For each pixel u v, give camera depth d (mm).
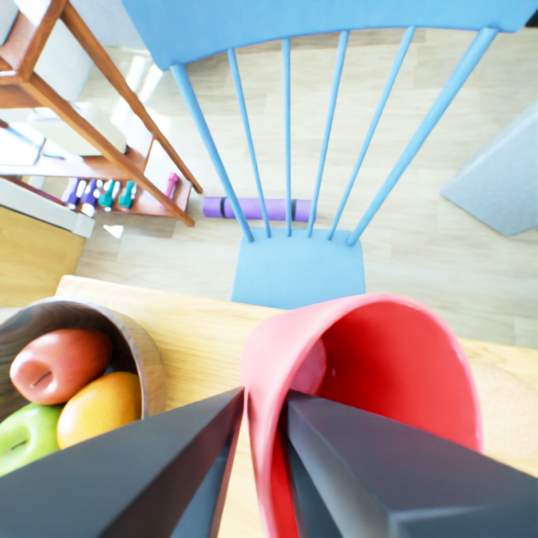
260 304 535
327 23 220
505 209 807
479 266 883
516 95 1026
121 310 259
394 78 248
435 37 1171
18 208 910
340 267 526
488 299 852
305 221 995
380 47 1212
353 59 1221
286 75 264
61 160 803
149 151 756
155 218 1181
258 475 52
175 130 1304
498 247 889
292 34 231
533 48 1068
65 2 452
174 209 941
